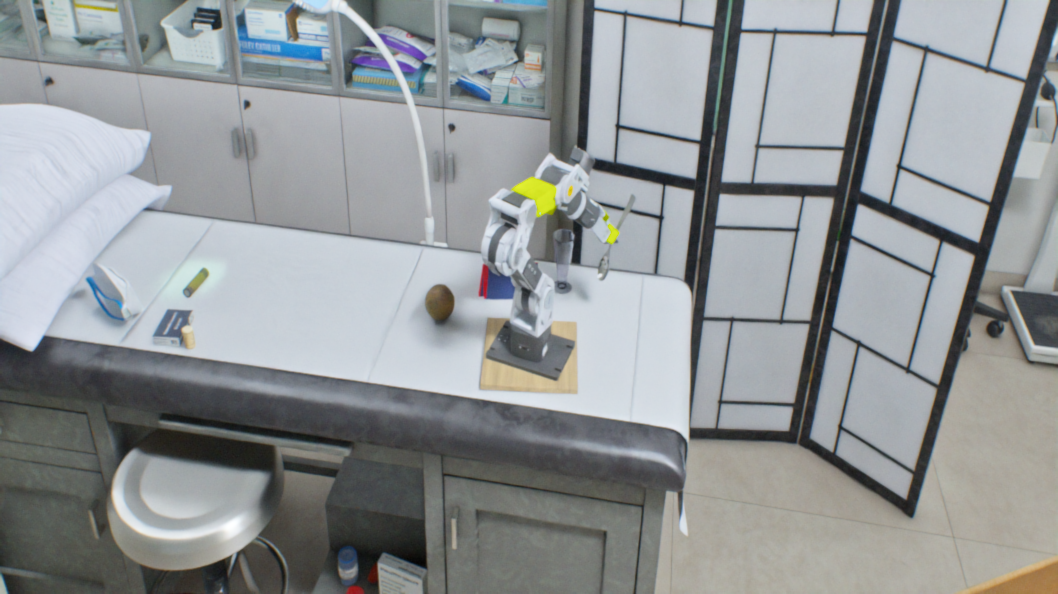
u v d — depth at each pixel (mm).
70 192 2300
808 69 2649
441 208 3748
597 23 2722
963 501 3089
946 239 2641
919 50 2536
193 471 2179
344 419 2009
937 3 2464
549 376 2052
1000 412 3424
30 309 2130
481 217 3736
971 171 2539
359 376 2070
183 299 2271
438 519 2131
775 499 3070
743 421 3241
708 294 3002
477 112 3533
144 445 2230
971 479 3165
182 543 2018
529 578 2188
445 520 2134
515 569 2183
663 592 2779
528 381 2048
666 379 2089
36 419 2206
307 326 2202
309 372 2077
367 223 3841
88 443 2214
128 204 2475
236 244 2459
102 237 2387
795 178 2807
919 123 2599
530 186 1934
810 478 3146
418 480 2641
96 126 2463
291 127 3697
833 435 3157
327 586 2553
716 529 2967
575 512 2054
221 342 2150
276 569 2811
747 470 3166
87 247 2313
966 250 2610
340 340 2165
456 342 2169
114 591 2451
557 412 2001
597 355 2145
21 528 2413
